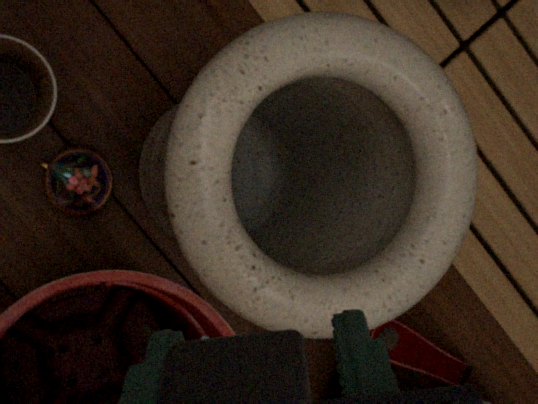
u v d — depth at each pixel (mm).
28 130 548
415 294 415
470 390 206
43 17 603
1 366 601
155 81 625
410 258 412
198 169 382
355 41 399
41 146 606
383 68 403
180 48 629
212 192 383
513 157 1043
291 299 395
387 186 464
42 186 599
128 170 623
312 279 406
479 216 1034
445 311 694
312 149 573
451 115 411
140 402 246
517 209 1048
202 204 383
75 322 612
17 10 598
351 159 512
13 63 590
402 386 683
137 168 624
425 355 674
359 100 452
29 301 452
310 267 460
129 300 620
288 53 391
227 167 388
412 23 1001
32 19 601
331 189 543
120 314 618
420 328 689
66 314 612
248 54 388
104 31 614
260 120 628
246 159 635
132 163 623
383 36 404
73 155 597
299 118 559
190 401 174
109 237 621
